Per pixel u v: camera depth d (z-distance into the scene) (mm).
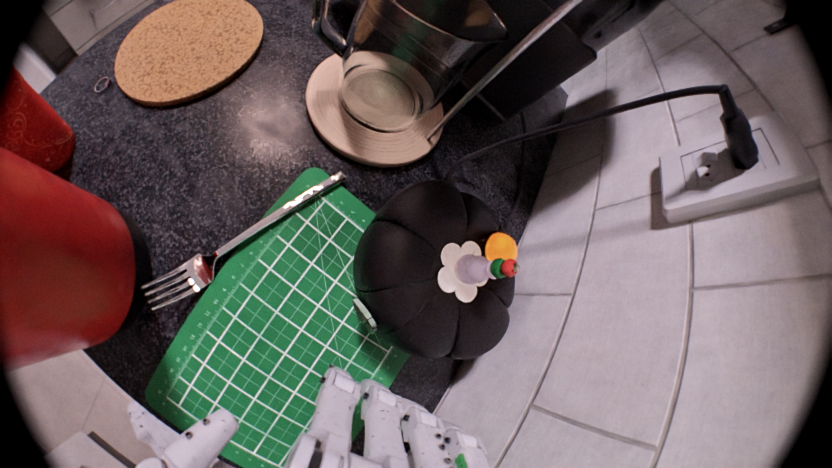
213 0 193
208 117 191
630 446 86
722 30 147
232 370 166
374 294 156
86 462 288
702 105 157
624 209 202
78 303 68
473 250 179
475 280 153
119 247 110
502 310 179
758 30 96
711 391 68
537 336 204
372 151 243
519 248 314
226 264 181
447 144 298
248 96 211
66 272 61
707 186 120
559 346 178
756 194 83
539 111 401
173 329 153
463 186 296
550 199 321
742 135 84
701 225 123
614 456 89
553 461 115
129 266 119
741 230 92
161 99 163
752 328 64
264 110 216
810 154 53
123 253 114
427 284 164
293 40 240
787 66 68
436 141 278
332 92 237
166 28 166
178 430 132
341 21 271
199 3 184
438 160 288
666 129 194
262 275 192
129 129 153
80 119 124
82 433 356
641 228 174
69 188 73
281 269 200
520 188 330
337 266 220
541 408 152
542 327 206
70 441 290
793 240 57
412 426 90
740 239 91
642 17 136
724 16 145
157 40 161
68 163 117
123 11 475
